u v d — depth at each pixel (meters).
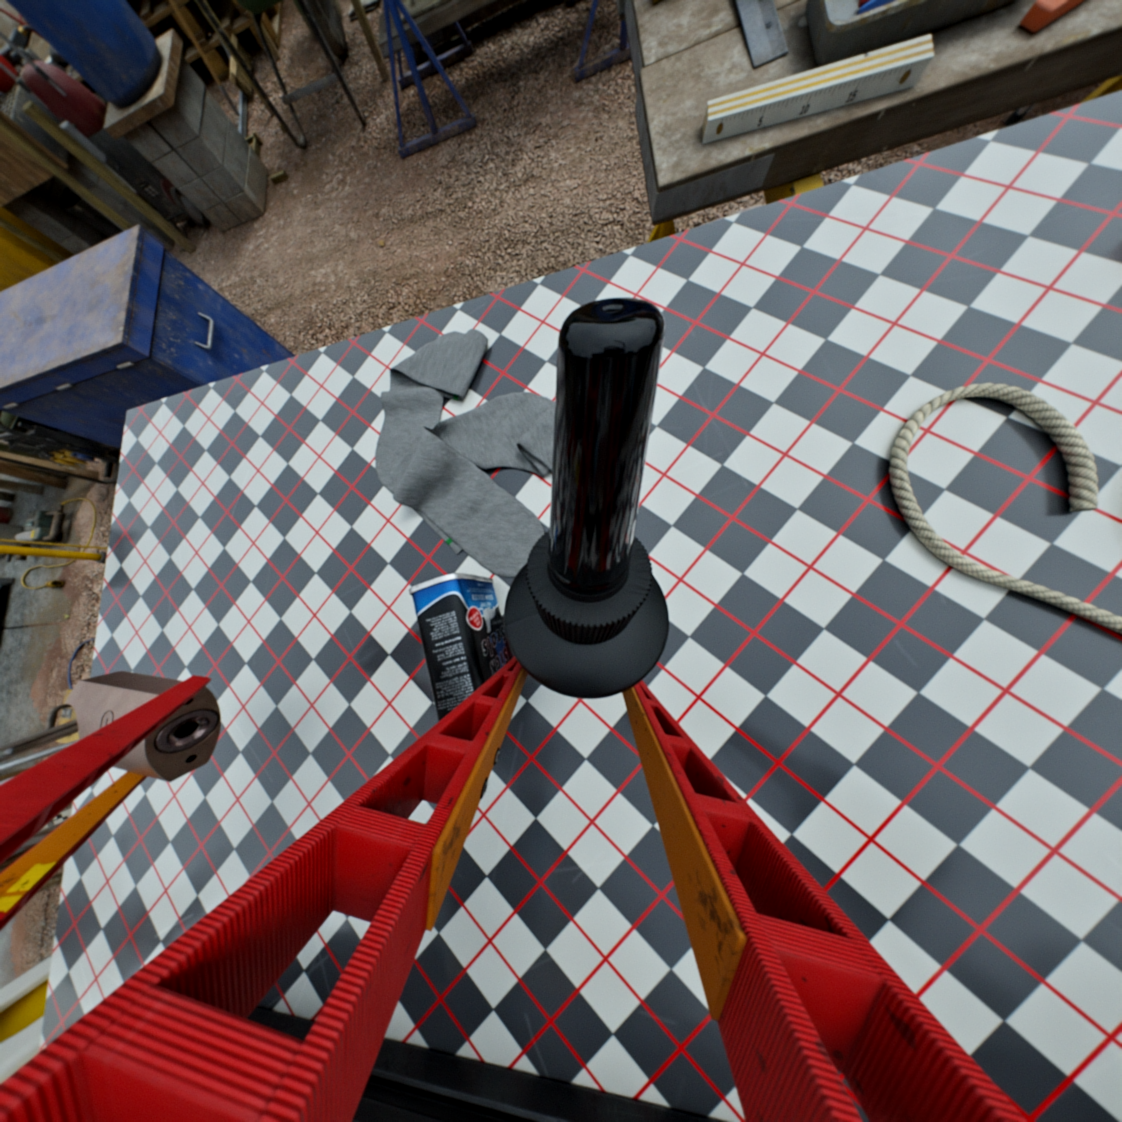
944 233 0.198
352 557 0.269
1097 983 0.142
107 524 1.705
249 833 0.256
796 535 0.194
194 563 0.312
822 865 0.170
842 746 0.175
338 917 0.229
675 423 0.221
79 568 1.701
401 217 1.506
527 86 1.427
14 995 0.396
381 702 0.244
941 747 0.166
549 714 0.214
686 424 0.219
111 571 0.340
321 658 0.263
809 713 0.181
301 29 1.920
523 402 0.247
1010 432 0.177
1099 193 0.182
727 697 0.191
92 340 0.913
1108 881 0.146
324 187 1.668
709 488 0.210
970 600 0.171
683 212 0.344
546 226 1.299
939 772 0.164
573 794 0.204
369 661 0.252
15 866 0.118
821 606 0.186
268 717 0.267
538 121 1.382
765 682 0.188
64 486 1.830
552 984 0.192
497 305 0.270
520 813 0.210
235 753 0.270
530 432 0.226
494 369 0.262
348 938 0.225
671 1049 0.174
